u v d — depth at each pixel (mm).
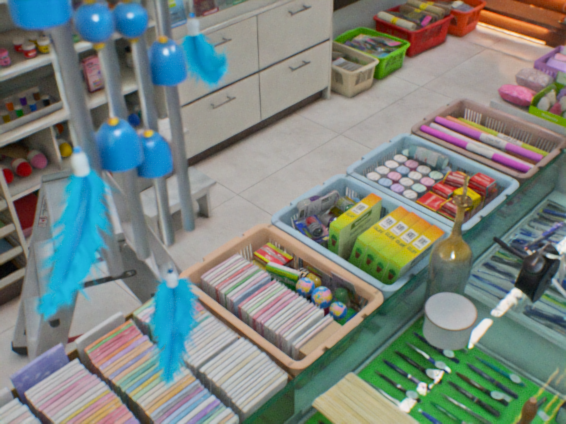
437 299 1482
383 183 2027
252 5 3362
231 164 3609
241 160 3638
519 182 2013
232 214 3265
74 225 394
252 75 3576
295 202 1919
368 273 1735
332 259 1727
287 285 1701
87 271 411
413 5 4762
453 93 4208
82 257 395
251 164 3607
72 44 370
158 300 575
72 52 372
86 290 2863
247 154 3685
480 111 2351
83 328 2692
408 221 1753
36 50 2707
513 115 2361
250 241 1815
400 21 4534
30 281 2387
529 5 4914
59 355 1480
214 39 3259
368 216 1818
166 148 478
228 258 1773
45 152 2980
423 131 2240
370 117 3985
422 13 4667
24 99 2847
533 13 4794
